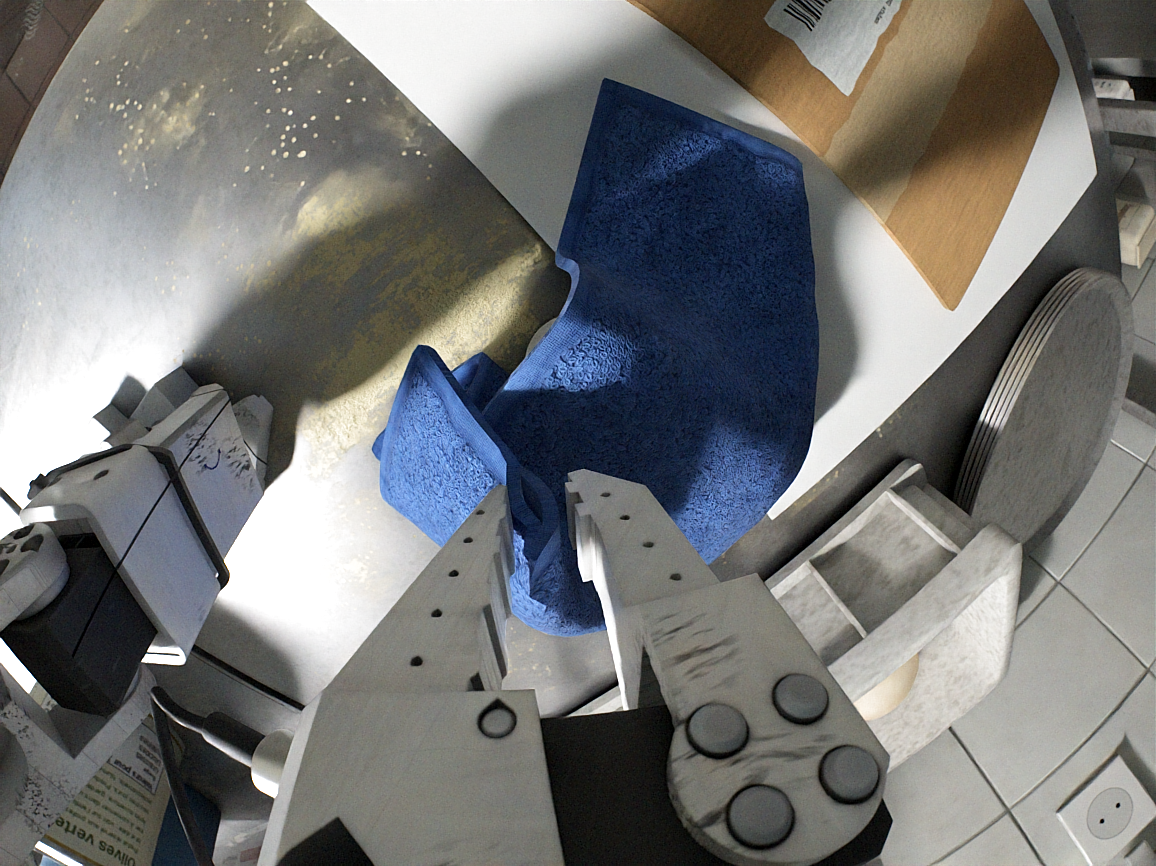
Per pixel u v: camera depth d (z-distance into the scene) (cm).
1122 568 28.0
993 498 28.1
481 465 12.1
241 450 14.4
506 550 9.9
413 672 5.8
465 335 18.0
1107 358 25.1
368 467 19.8
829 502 26.2
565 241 16.2
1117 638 25.0
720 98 15.0
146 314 14.6
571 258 15.5
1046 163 17.8
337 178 14.4
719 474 15.7
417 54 12.7
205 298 15.0
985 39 13.6
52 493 7.0
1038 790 22.9
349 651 24.8
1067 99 15.7
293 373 17.3
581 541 9.6
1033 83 14.9
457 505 13.1
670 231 16.8
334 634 24.0
